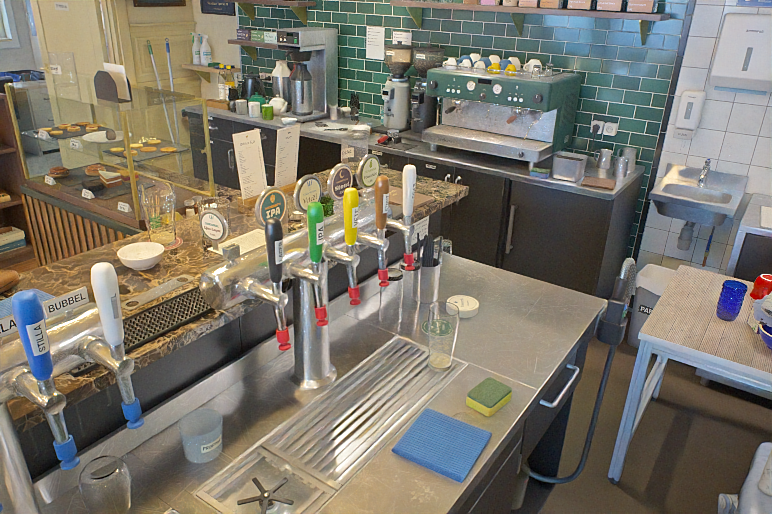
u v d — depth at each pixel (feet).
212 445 3.871
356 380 4.778
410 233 4.678
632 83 10.836
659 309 7.488
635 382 7.254
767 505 5.095
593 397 9.560
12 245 13.143
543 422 5.557
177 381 4.274
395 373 4.881
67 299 2.890
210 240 5.163
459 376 4.865
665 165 10.974
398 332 5.449
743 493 5.269
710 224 9.903
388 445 4.114
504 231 11.143
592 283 10.518
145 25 15.440
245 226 5.479
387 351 5.230
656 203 10.895
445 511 3.613
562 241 10.579
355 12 13.642
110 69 7.357
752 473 5.465
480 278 6.509
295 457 3.987
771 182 10.117
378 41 13.530
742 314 7.438
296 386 4.668
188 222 5.524
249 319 4.736
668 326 7.113
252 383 4.695
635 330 10.807
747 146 10.143
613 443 8.603
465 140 11.017
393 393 4.642
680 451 8.496
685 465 8.248
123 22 15.001
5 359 2.628
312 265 3.827
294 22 14.720
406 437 4.137
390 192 6.400
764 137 9.963
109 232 7.750
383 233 4.376
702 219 9.940
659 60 10.470
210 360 4.495
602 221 10.053
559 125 10.736
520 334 5.484
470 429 4.234
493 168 10.701
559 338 5.442
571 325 5.660
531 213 10.740
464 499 3.829
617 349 10.862
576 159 10.107
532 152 10.361
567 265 10.675
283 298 3.590
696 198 10.544
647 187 11.274
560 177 10.153
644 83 10.725
